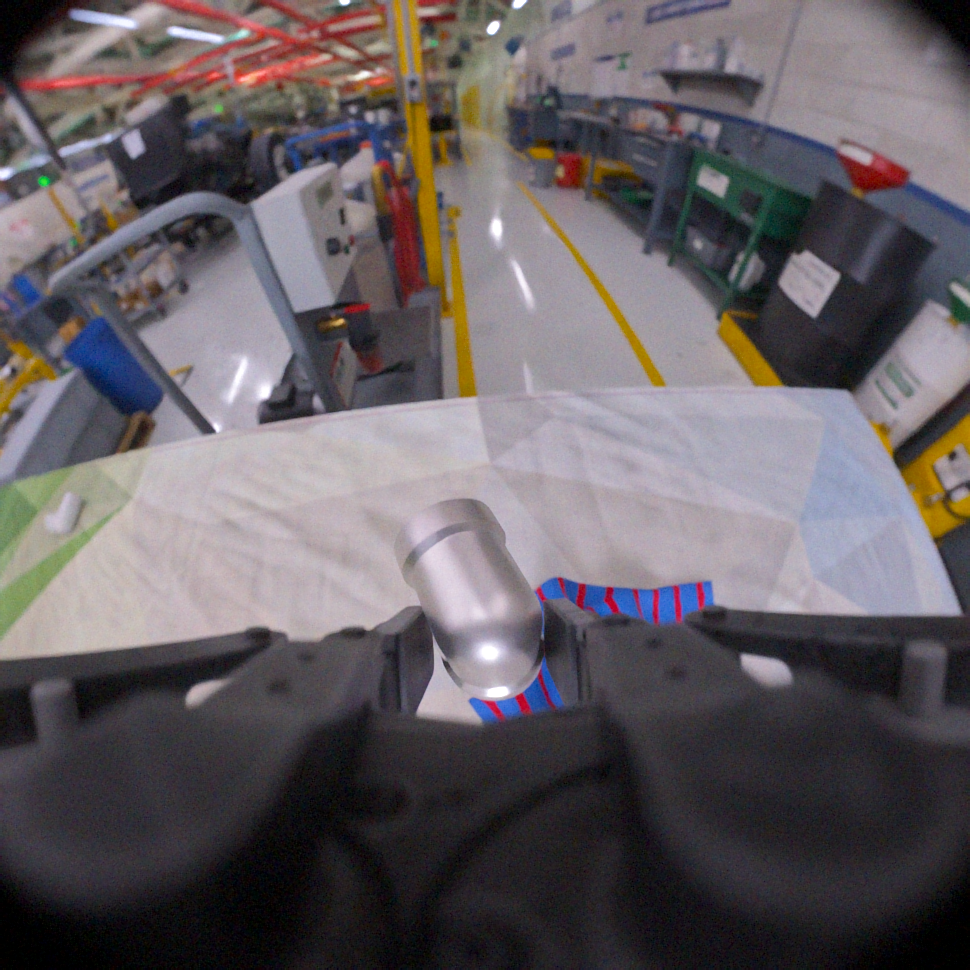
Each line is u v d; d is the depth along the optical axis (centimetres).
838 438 34.6
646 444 34.2
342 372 81.6
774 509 29.7
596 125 226.9
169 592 26.4
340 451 34.7
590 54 269.6
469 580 8.0
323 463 34.0
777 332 128.4
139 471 34.6
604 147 342.0
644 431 35.1
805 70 75.0
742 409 36.9
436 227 135.2
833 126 81.2
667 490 31.4
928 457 75.3
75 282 31.4
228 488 32.7
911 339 73.0
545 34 359.2
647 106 225.8
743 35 92.4
